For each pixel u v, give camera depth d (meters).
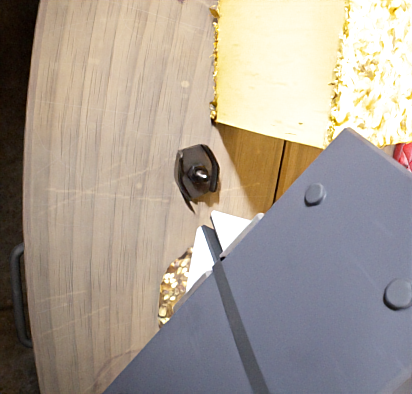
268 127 0.157
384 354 0.063
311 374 0.069
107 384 0.192
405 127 0.160
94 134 0.158
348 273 0.077
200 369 0.088
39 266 0.152
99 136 0.160
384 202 0.080
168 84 0.178
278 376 0.073
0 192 0.701
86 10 0.140
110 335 0.188
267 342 0.080
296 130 0.143
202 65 0.189
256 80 0.161
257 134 0.228
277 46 0.146
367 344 0.066
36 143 0.140
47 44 0.133
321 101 0.131
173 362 0.095
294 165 0.259
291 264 0.088
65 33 0.137
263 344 0.080
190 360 0.091
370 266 0.074
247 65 0.165
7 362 0.770
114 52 0.154
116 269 0.182
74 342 0.172
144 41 0.163
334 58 0.124
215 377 0.083
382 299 0.069
